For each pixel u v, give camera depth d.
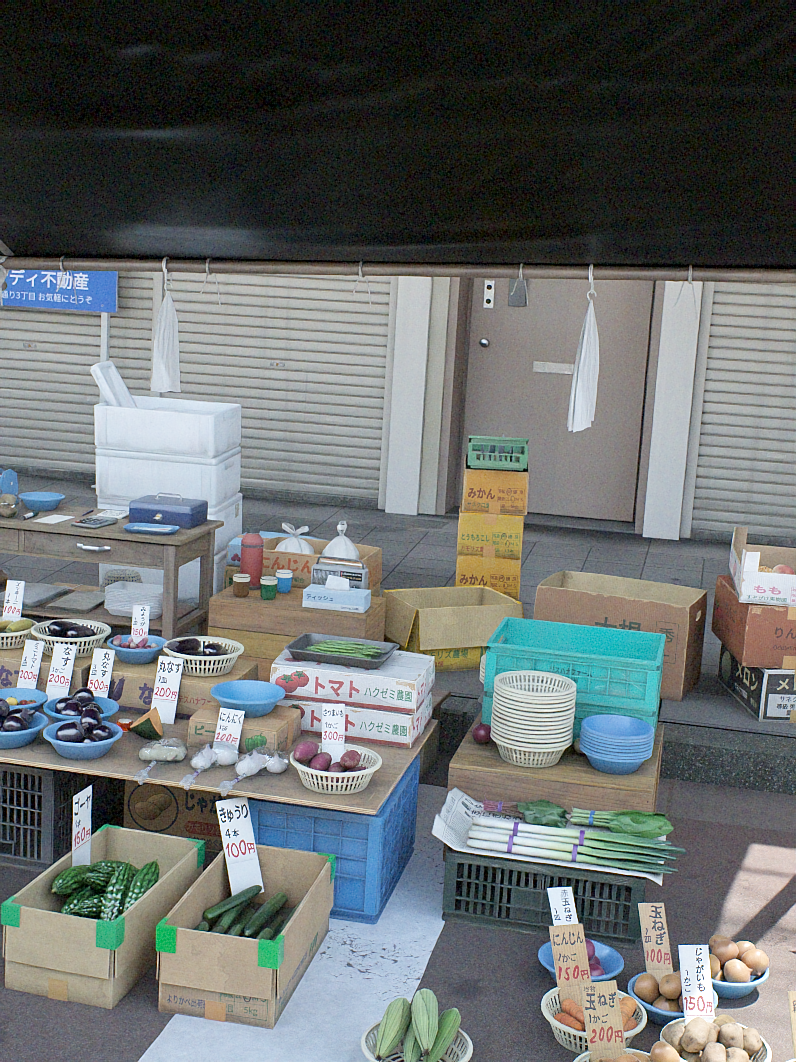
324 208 4.542
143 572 6.436
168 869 3.698
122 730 4.006
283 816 3.730
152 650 4.233
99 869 3.533
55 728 3.856
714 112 3.877
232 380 8.514
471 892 3.744
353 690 4.023
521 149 4.144
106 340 8.481
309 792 3.637
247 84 3.931
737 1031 3.066
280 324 8.392
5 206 4.932
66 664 4.203
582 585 5.822
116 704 4.062
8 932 3.255
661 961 3.439
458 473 8.580
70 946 3.218
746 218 4.403
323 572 5.388
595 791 4.012
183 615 5.619
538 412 8.367
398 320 8.126
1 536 5.498
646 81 3.742
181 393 8.607
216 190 4.478
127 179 4.498
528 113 3.950
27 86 4.099
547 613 5.523
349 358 8.331
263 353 8.444
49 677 4.205
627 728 4.191
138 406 6.637
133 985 3.331
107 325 8.469
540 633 4.632
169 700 4.118
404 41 3.689
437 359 8.152
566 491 8.405
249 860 3.634
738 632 5.222
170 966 3.195
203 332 8.514
